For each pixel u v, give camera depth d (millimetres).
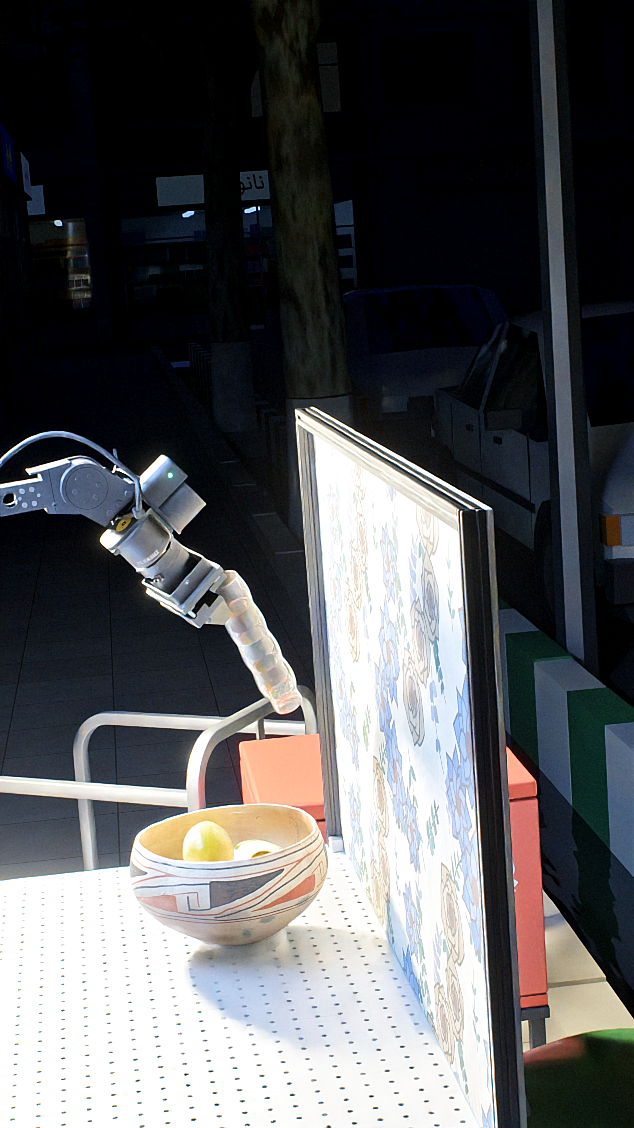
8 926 2359
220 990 2107
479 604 1481
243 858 2270
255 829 2350
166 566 2131
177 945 2253
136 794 3486
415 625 1830
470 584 1472
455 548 1597
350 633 2296
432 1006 1942
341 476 2247
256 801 3026
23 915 2394
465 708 1619
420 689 1836
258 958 2193
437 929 1867
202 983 2130
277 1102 1821
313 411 2425
